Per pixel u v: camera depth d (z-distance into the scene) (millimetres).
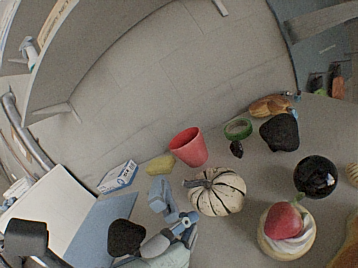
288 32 267
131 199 338
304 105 251
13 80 331
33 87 183
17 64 189
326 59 281
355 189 55
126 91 425
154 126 490
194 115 465
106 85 411
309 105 237
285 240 65
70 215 471
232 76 392
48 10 146
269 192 155
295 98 275
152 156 563
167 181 319
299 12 216
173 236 98
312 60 301
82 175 690
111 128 500
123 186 441
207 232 155
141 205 297
